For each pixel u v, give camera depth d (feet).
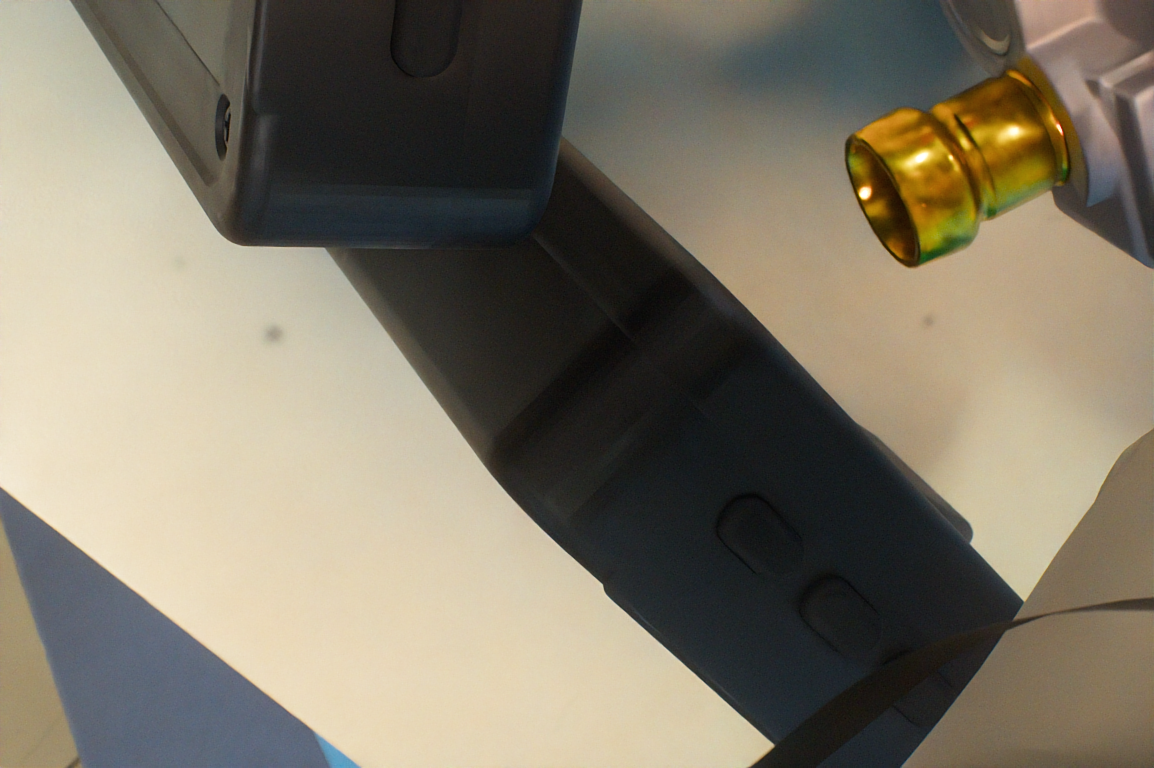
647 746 1.196
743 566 0.691
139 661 2.507
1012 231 1.138
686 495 0.673
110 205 0.975
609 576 0.677
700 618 0.693
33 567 2.785
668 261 0.672
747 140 1.066
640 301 0.669
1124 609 0.239
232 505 1.054
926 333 1.147
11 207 0.960
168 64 0.667
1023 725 0.282
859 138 0.864
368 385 1.052
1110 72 0.842
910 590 0.717
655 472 0.666
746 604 0.697
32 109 0.946
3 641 4.352
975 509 1.205
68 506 1.027
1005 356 1.169
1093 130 0.849
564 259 0.708
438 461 1.082
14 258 0.970
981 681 0.306
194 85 0.639
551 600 1.137
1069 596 0.310
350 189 0.597
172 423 1.027
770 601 0.700
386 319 0.757
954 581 0.721
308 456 1.057
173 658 2.469
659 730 1.195
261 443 1.046
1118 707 0.278
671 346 0.661
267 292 1.016
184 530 1.051
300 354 1.034
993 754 0.278
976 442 1.186
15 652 4.371
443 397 0.707
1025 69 0.865
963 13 0.902
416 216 0.609
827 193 1.093
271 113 0.580
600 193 0.719
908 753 0.745
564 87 0.607
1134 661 0.287
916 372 1.154
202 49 0.632
